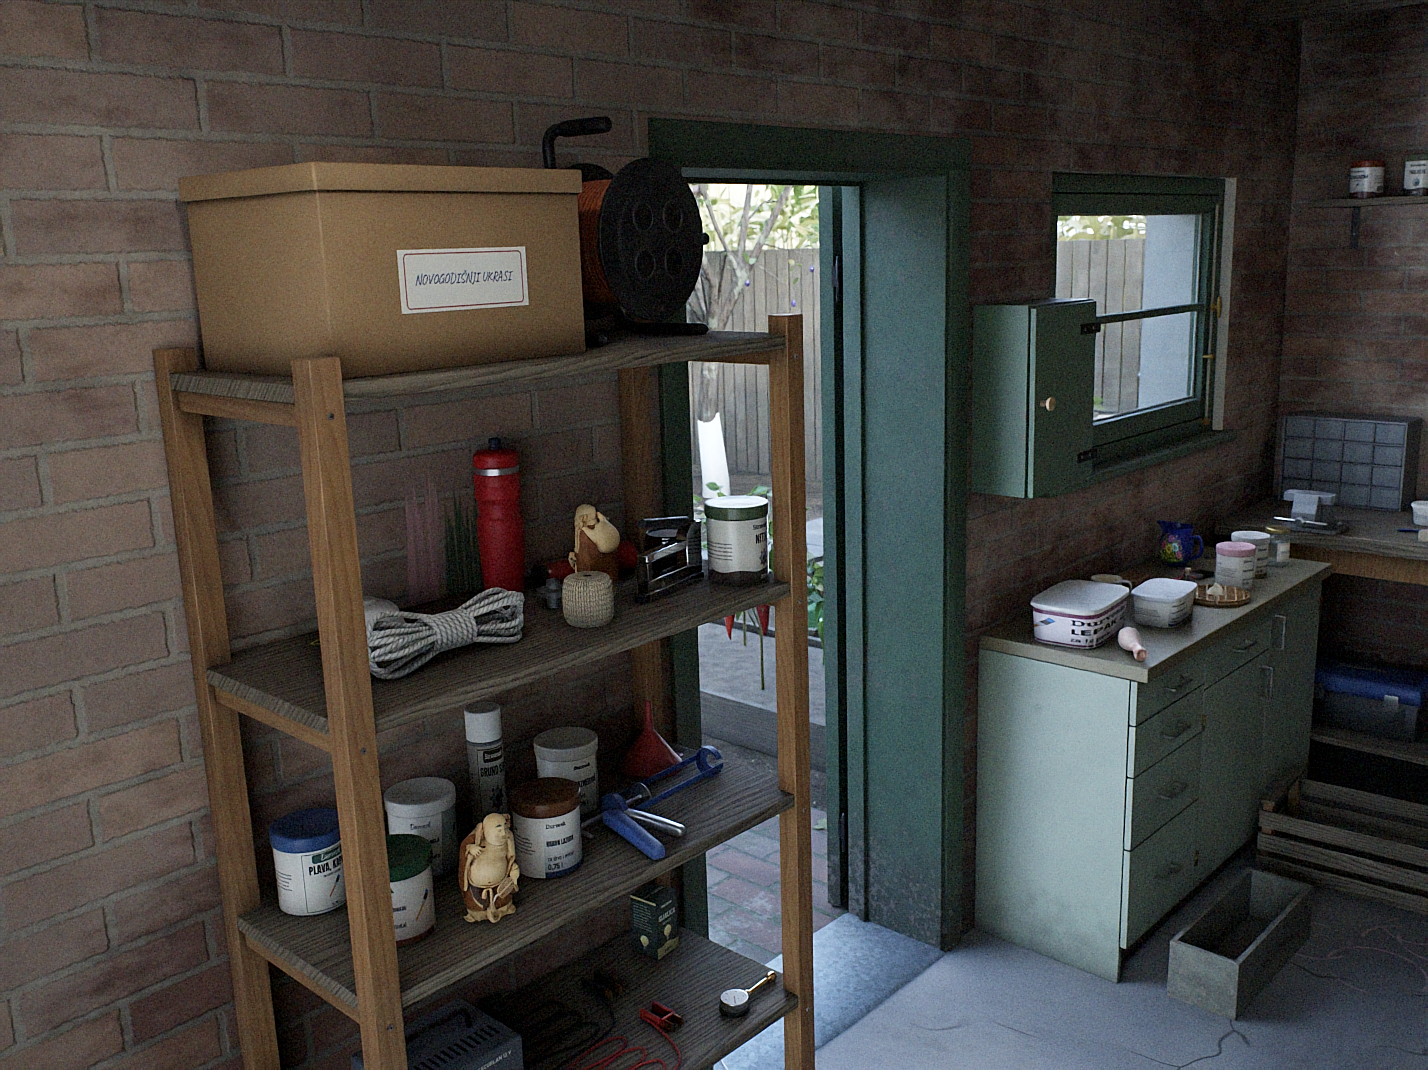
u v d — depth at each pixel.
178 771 1.797
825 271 3.261
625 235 1.878
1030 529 3.473
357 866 1.559
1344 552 4.065
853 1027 3.098
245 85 1.741
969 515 3.236
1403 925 3.471
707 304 9.255
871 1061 2.967
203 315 1.666
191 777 1.812
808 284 9.719
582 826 2.023
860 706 3.425
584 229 1.905
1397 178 4.299
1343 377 4.528
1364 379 4.482
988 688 3.344
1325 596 4.707
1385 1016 3.074
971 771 3.408
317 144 1.828
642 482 2.316
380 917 1.588
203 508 1.723
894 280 3.120
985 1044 3.016
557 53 2.116
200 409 1.643
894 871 3.466
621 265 1.890
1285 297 4.611
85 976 1.737
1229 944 3.379
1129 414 3.943
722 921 3.601
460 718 2.145
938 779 3.307
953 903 3.398
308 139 1.817
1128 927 3.201
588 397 2.261
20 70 1.539
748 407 10.356
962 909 3.468
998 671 3.313
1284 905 3.446
